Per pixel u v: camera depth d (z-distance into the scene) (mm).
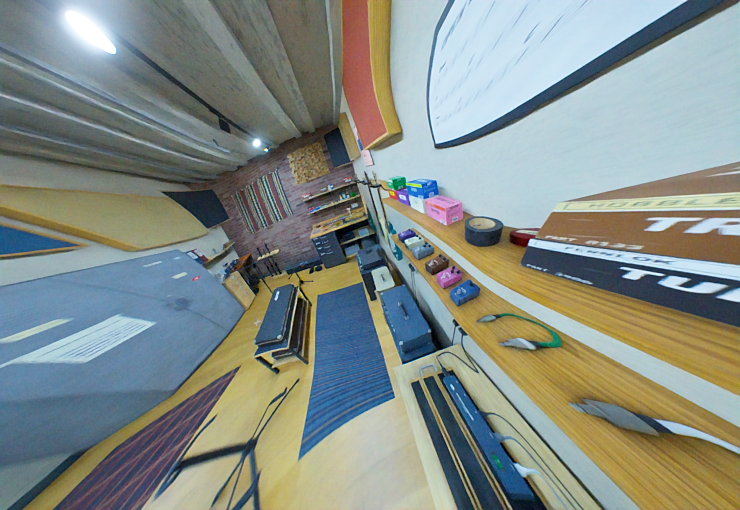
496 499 583
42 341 1577
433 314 1319
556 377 350
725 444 322
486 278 523
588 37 272
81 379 1626
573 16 282
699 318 202
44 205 1993
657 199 184
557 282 233
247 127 1677
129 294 1780
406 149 863
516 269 260
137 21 1079
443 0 437
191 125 1611
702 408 346
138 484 1492
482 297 501
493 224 351
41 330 1581
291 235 3793
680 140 254
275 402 1367
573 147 287
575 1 282
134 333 1756
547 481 613
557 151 296
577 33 278
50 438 1742
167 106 1363
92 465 1783
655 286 204
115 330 1709
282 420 1267
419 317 1051
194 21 1054
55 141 1829
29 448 1734
